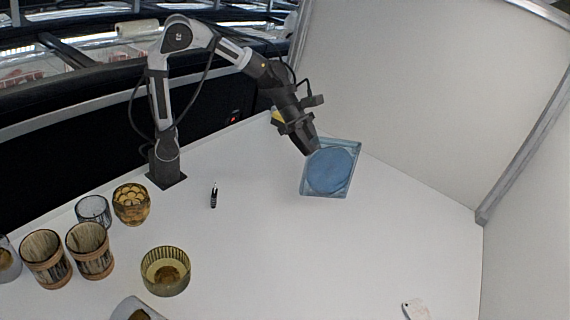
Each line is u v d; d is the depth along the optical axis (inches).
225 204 30.29
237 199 31.33
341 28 40.53
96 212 23.75
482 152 36.47
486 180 37.47
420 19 34.33
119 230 24.22
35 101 32.86
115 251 22.43
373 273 27.12
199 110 64.90
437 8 32.62
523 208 27.80
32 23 51.36
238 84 72.32
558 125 27.27
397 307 24.37
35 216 40.18
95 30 61.69
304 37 43.75
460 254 31.75
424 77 37.12
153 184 30.00
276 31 115.92
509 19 28.48
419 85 37.92
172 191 29.90
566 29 24.76
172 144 27.12
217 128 74.07
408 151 42.52
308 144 28.10
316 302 23.36
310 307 22.85
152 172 30.54
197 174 33.04
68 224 22.98
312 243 28.69
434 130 39.16
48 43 47.84
